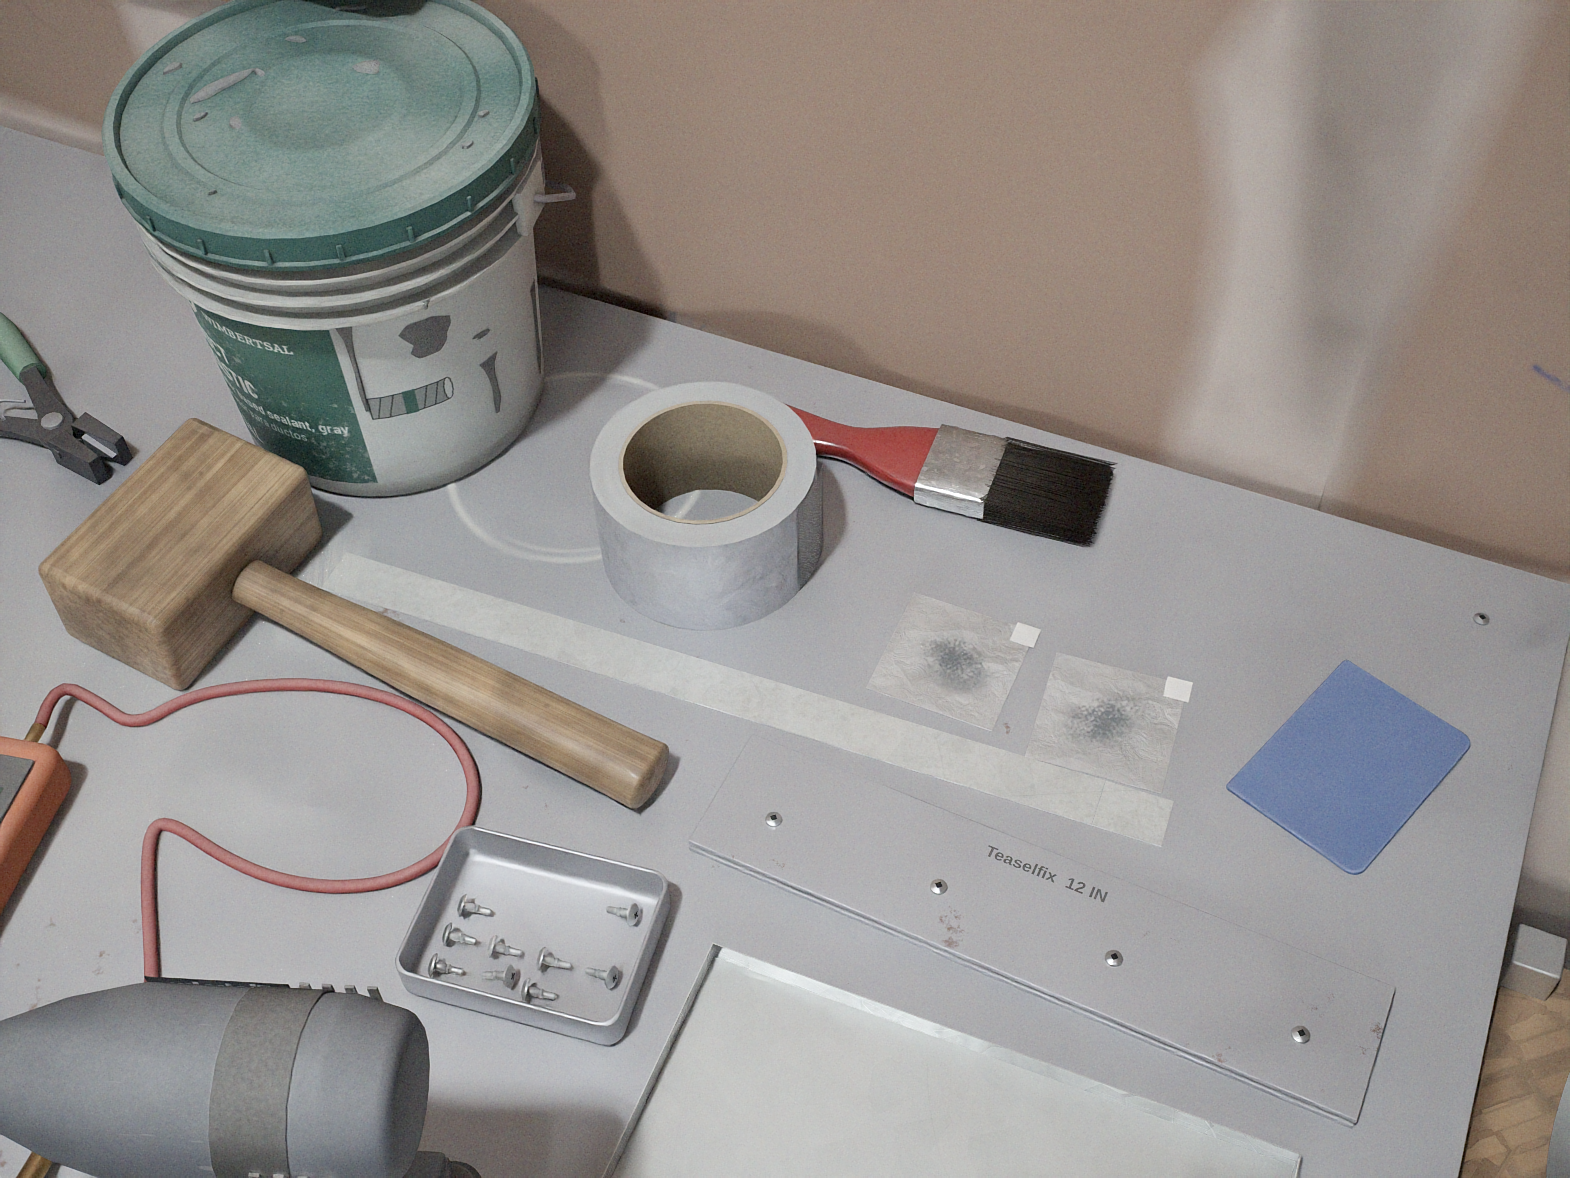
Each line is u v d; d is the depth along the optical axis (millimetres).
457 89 844
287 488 866
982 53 821
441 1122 716
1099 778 813
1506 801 800
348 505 931
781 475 851
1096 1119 710
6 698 856
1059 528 896
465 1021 744
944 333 961
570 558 905
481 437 927
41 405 964
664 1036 737
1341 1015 727
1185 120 802
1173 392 924
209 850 793
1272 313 859
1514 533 897
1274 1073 712
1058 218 872
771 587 864
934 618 874
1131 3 770
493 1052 734
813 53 861
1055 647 861
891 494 928
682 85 911
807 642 867
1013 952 748
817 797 799
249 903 782
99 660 870
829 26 846
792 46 863
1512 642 857
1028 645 861
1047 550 901
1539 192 755
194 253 792
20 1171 695
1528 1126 1042
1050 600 880
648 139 948
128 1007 512
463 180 793
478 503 930
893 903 764
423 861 786
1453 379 844
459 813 809
